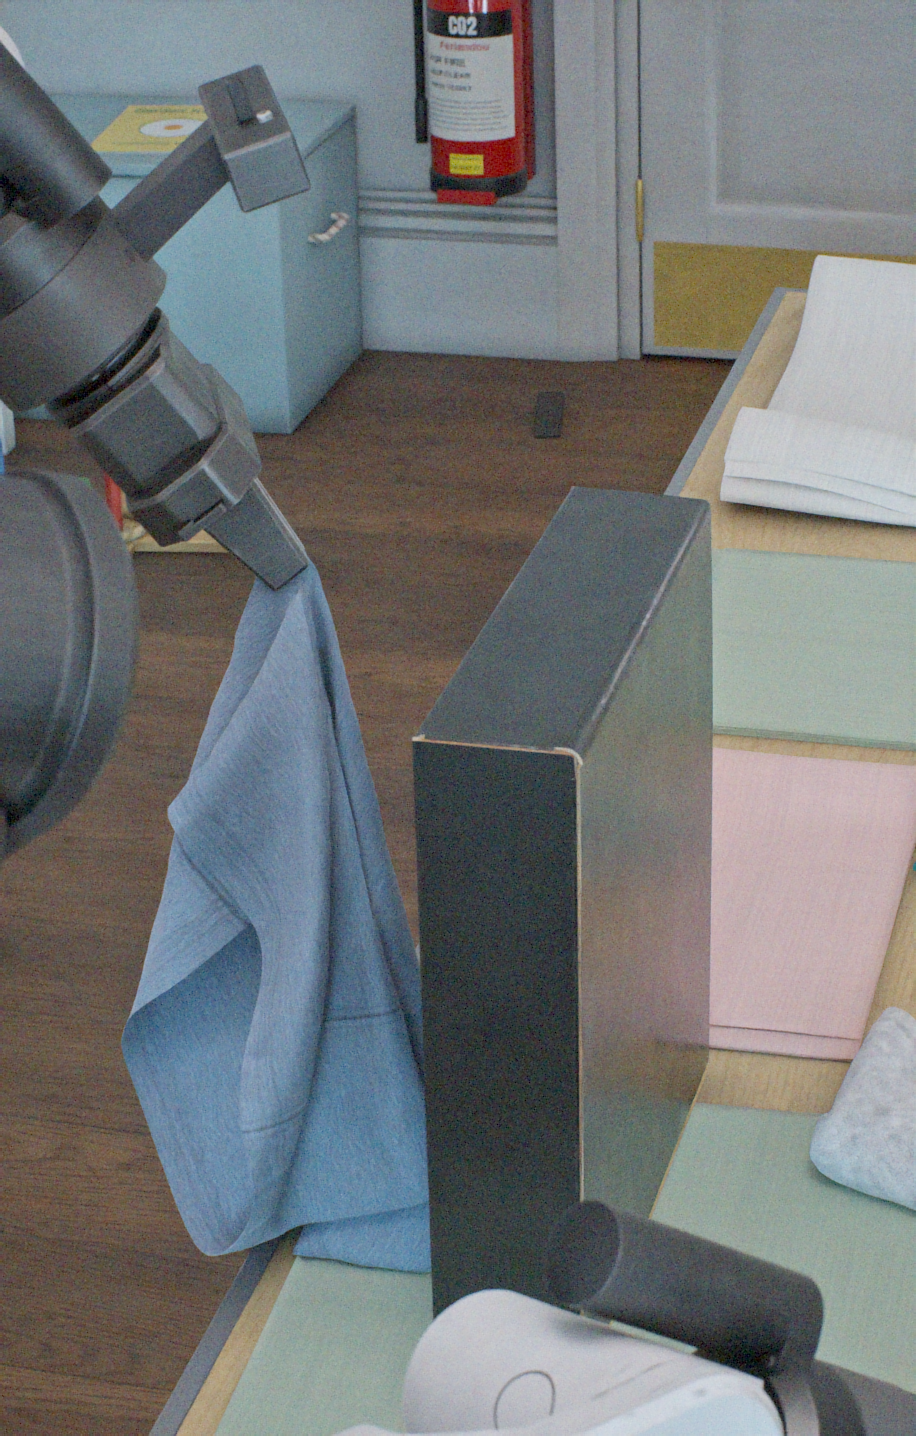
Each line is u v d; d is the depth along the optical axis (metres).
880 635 2.129
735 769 1.903
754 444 2.336
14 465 4.659
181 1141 1.486
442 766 1.266
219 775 1.385
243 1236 1.434
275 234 4.602
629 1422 0.903
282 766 1.385
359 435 4.726
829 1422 0.978
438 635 4.042
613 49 4.784
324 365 4.879
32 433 4.783
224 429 1.296
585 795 1.264
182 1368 2.656
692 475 2.424
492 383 4.923
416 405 4.840
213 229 4.625
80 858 3.513
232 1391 1.403
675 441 4.664
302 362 4.765
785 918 1.776
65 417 1.307
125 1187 2.912
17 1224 2.860
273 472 4.595
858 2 4.671
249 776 1.387
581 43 4.782
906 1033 1.589
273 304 4.652
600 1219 0.956
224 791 1.389
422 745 1.264
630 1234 0.950
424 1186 1.460
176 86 5.011
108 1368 2.658
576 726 1.269
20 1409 2.608
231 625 4.091
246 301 4.661
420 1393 0.990
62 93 5.067
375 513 4.434
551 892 1.278
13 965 3.298
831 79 4.735
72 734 0.788
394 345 5.079
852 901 1.790
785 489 2.319
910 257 4.819
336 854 1.411
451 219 4.964
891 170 4.773
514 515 4.412
